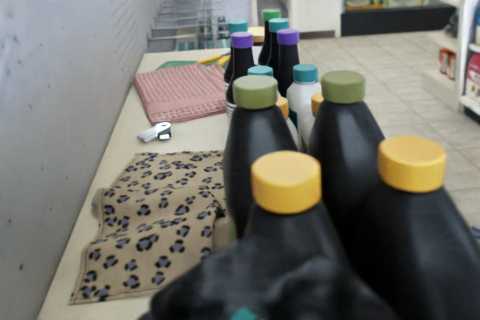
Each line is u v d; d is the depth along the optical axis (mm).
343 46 4192
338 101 357
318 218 234
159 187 541
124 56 858
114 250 427
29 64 408
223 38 1841
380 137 345
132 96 836
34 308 372
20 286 351
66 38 521
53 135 451
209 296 200
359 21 4497
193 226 441
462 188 1989
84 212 506
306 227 228
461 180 2048
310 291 204
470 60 2615
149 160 607
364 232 262
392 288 225
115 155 627
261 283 203
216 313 194
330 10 4424
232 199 315
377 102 2924
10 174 352
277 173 231
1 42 357
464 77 2747
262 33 920
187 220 452
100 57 672
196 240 429
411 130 2533
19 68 386
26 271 364
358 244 269
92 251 428
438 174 242
